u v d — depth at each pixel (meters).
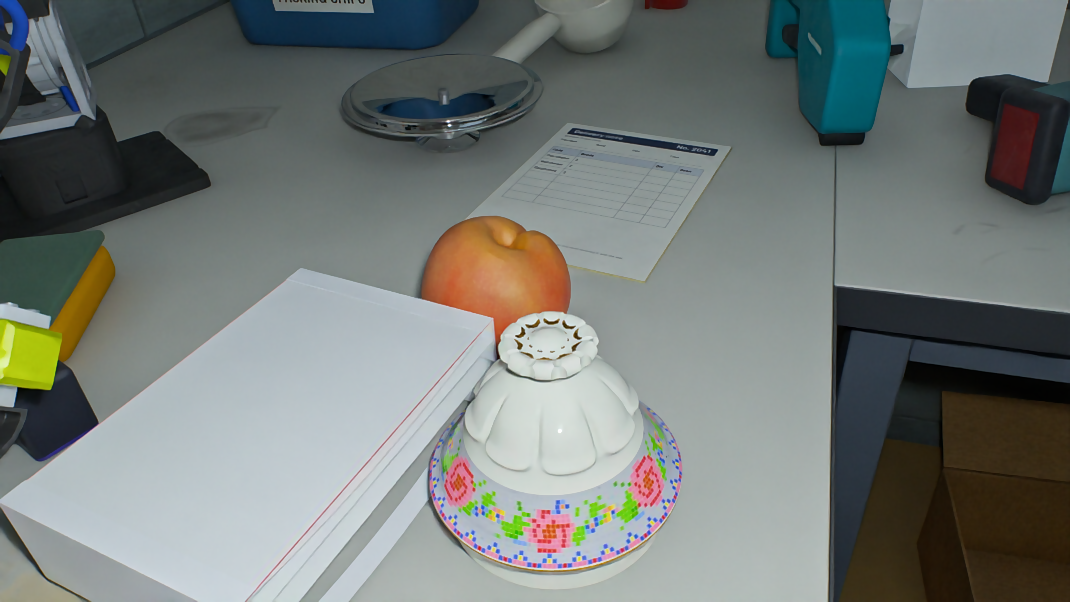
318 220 0.594
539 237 0.426
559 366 0.302
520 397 0.313
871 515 1.216
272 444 0.328
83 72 0.605
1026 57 0.722
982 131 0.657
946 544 1.035
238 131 0.737
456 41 0.915
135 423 0.342
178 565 0.281
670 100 0.743
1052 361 0.521
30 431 0.393
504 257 0.405
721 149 0.652
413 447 0.361
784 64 0.803
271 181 0.650
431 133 0.605
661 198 0.591
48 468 0.323
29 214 0.599
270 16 0.908
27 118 0.585
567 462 0.308
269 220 0.597
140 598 0.295
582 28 0.811
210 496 0.307
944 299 0.478
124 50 0.951
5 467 0.404
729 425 0.402
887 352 0.547
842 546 0.668
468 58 0.722
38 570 0.352
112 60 0.924
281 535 0.290
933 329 0.491
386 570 0.343
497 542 0.318
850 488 0.629
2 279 0.481
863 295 0.492
